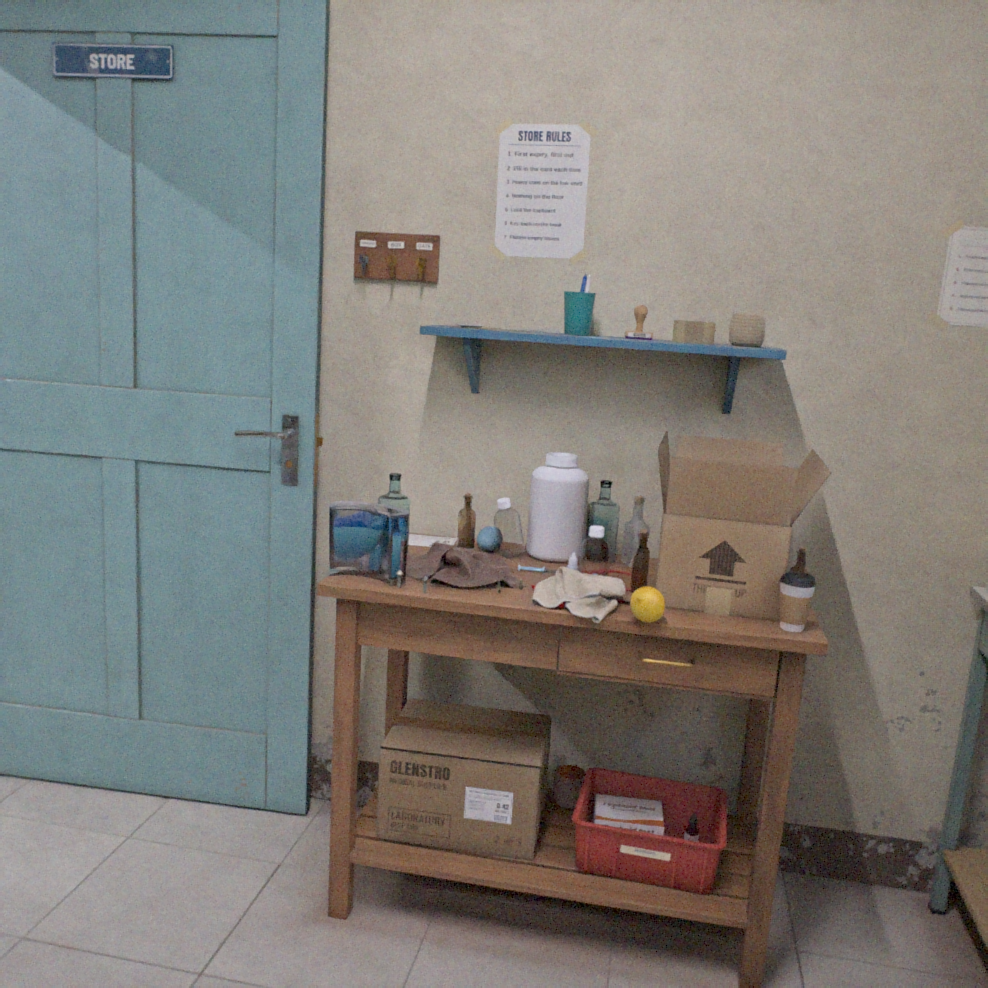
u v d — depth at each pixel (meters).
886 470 2.182
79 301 2.335
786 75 2.069
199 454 2.360
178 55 2.191
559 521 2.180
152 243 2.283
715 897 2.013
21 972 1.885
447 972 1.966
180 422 2.351
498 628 1.926
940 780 2.290
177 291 2.297
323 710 2.564
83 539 2.455
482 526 2.386
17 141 2.280
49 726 2.566
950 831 2.218
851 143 2.070
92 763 2.570
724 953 2.078
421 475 2.391
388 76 2.226
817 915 2.231
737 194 2.133
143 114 2.227
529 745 2.150
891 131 2.051
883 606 2.240
